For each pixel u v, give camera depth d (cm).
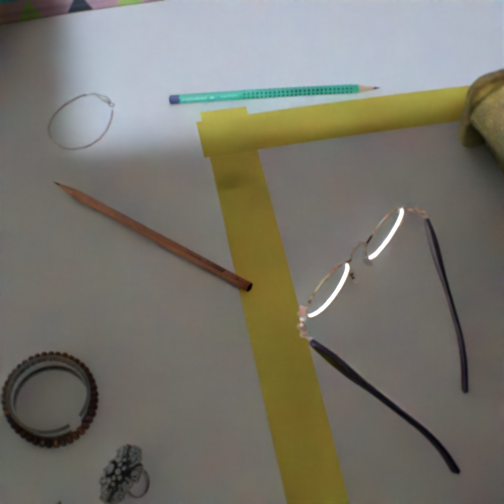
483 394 55.1
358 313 58.4
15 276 59.4
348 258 60.8
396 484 51.6
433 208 63.5
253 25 74.3
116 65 71.2
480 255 61.2
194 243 61.3
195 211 62.8
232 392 54.9
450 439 53.3
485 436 53.4
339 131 67.4
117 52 72.1
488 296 59.3
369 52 72.7
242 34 73.6
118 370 55.6
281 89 68.8
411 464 52.4
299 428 53.6
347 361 56.3
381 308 58.6
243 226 62.2
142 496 50.4
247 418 54.0
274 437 53.2
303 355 56.5
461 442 53.2
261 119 67.9
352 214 63.0
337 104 69.1
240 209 63.0
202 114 68.1
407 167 65.6
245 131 67.2
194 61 71.6
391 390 55.2
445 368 56.1
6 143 66.2
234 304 58.6
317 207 63.3
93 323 57.5
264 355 56.4
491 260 61.0
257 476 51.8
